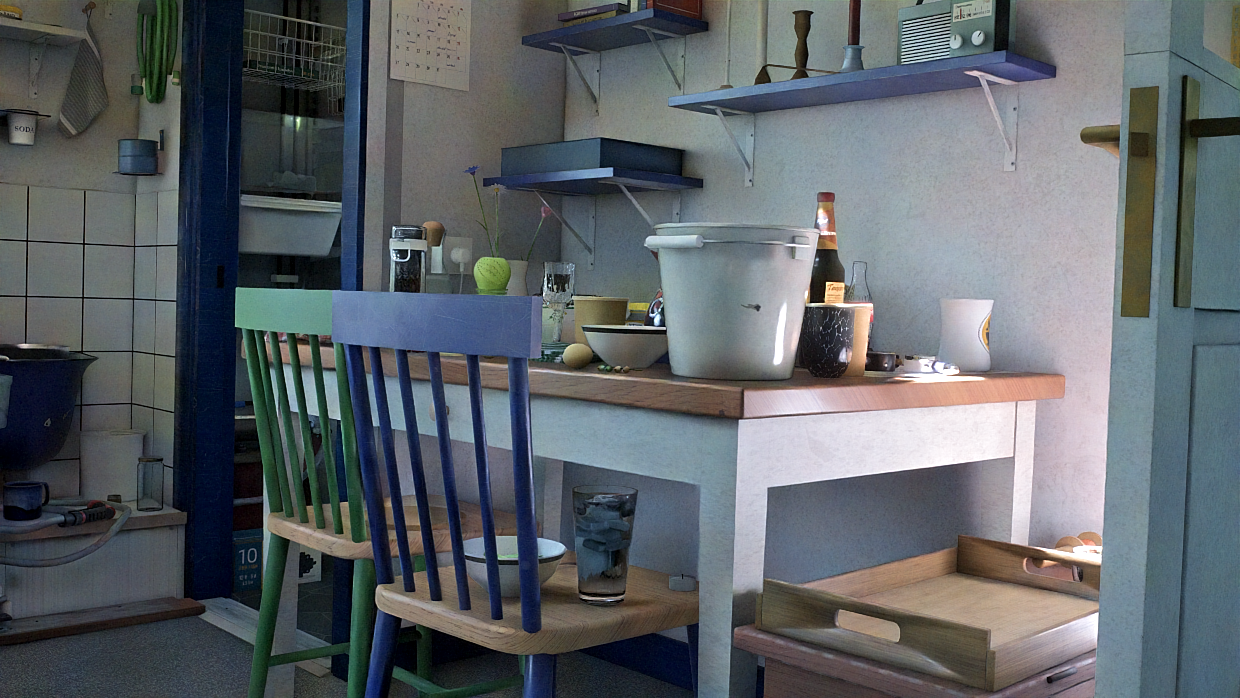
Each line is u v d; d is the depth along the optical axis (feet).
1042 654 4.447
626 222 9.306
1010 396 6.244
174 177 11.016
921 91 7.321
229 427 10.826
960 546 5.982
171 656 9.163
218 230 10.632
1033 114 6.862
